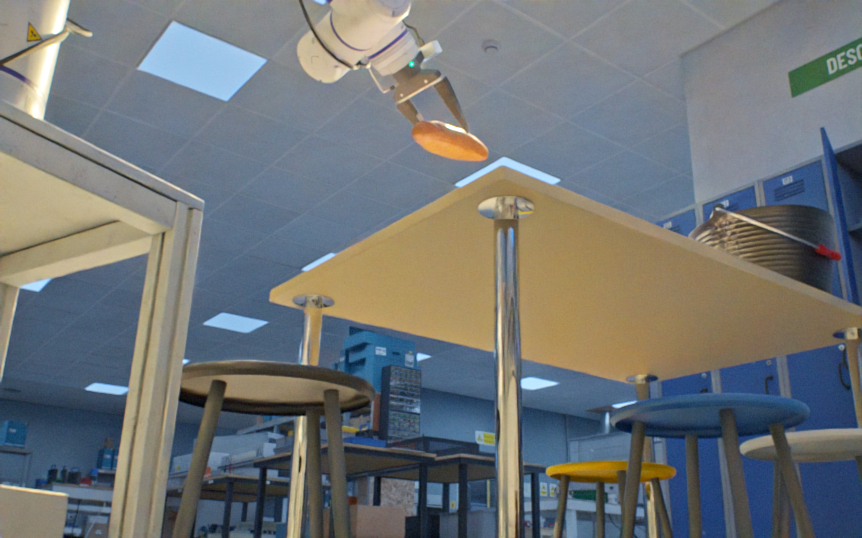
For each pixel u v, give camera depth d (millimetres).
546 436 14313
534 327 1914
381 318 1870
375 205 6672
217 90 5128
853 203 3296
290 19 4480
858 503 2883
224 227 7154
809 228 1853
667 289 1650
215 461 6130
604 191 6363
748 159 4194
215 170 6151
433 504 8699
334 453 1147
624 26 4484
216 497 6508
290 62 4849
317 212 6822
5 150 819
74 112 5414
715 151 4370
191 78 5010
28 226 1087
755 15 4363
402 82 1713
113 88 5142
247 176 6233
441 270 1572
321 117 5416
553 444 14363
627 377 2343
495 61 4802
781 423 1362
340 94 5156
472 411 13448
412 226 1379
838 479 2962
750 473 3244
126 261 7970
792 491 1324
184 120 5490
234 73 4952
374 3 1432
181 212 1005
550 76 4934
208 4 4374
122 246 1045
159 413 935
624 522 1319
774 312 1775
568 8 4352
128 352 11211
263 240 7401
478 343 2052
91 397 14089
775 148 4082
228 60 4829
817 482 3022
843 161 3323
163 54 4784
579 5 4329
